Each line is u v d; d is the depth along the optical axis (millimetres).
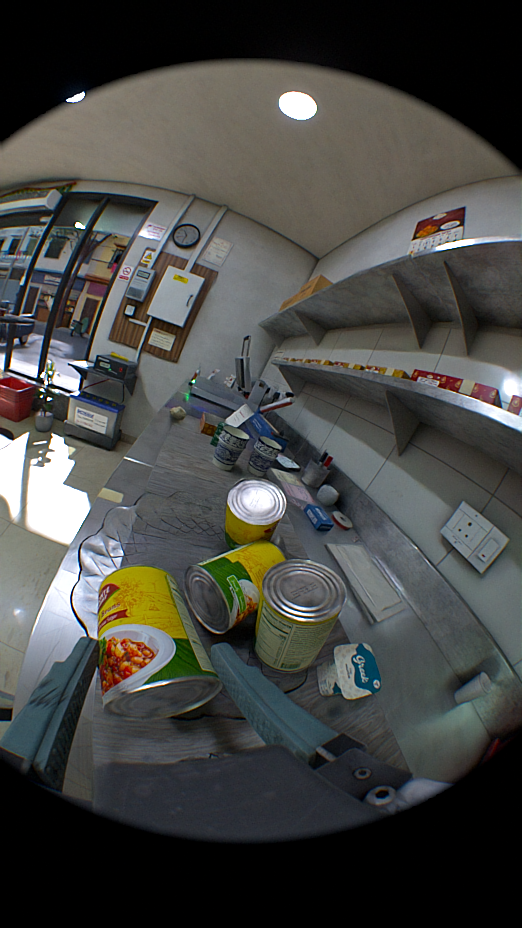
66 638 96
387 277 388
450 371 373
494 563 186
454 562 265
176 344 1656
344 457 687
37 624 89
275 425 1260
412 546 361
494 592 160
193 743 60
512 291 123
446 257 197
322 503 611
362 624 236
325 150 322
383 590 317
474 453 293
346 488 618
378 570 377
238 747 63
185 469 445
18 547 611
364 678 115
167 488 360
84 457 1464
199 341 1701
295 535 401
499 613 129
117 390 1734
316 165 457
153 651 75
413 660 172
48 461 1190
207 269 1393
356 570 353
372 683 108
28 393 1285
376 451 566
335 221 902
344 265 1018
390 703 106
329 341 982
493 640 108
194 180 788
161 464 418
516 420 125
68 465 1287
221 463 516
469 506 259
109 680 54
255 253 1394
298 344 1345
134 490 314
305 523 462
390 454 516
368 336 709
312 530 447
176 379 1815
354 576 335
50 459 1218
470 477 291
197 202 1045
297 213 971
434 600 259
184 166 621
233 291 1542
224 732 76
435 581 278
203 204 1067
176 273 1284
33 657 62
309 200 789
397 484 468
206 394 1209
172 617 107
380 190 453
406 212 477
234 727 82
